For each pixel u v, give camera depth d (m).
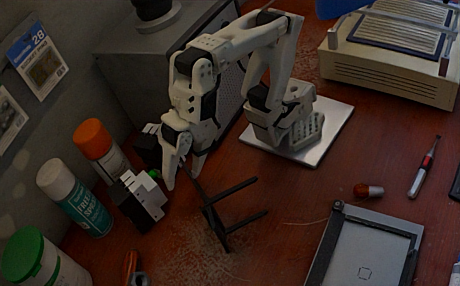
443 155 0.610
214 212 0.532
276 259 0.572
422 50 0.590
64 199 0.507
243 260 0.577
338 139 0.641
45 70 0.429
